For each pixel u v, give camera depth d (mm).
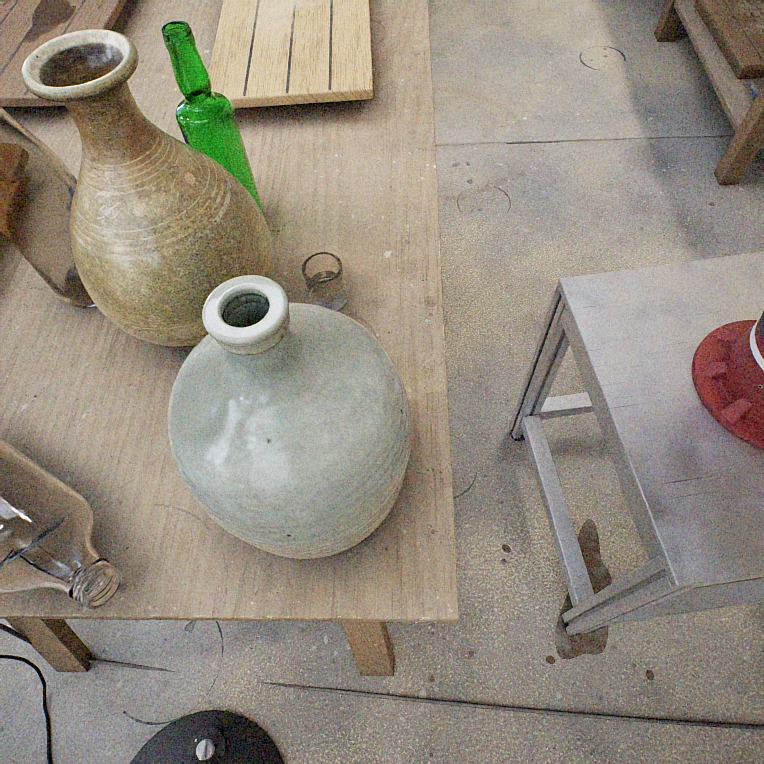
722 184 1730
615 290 854
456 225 1696
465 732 1032
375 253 658
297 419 342
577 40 2178
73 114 403
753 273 858
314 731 1043
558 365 1031
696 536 661
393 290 628
